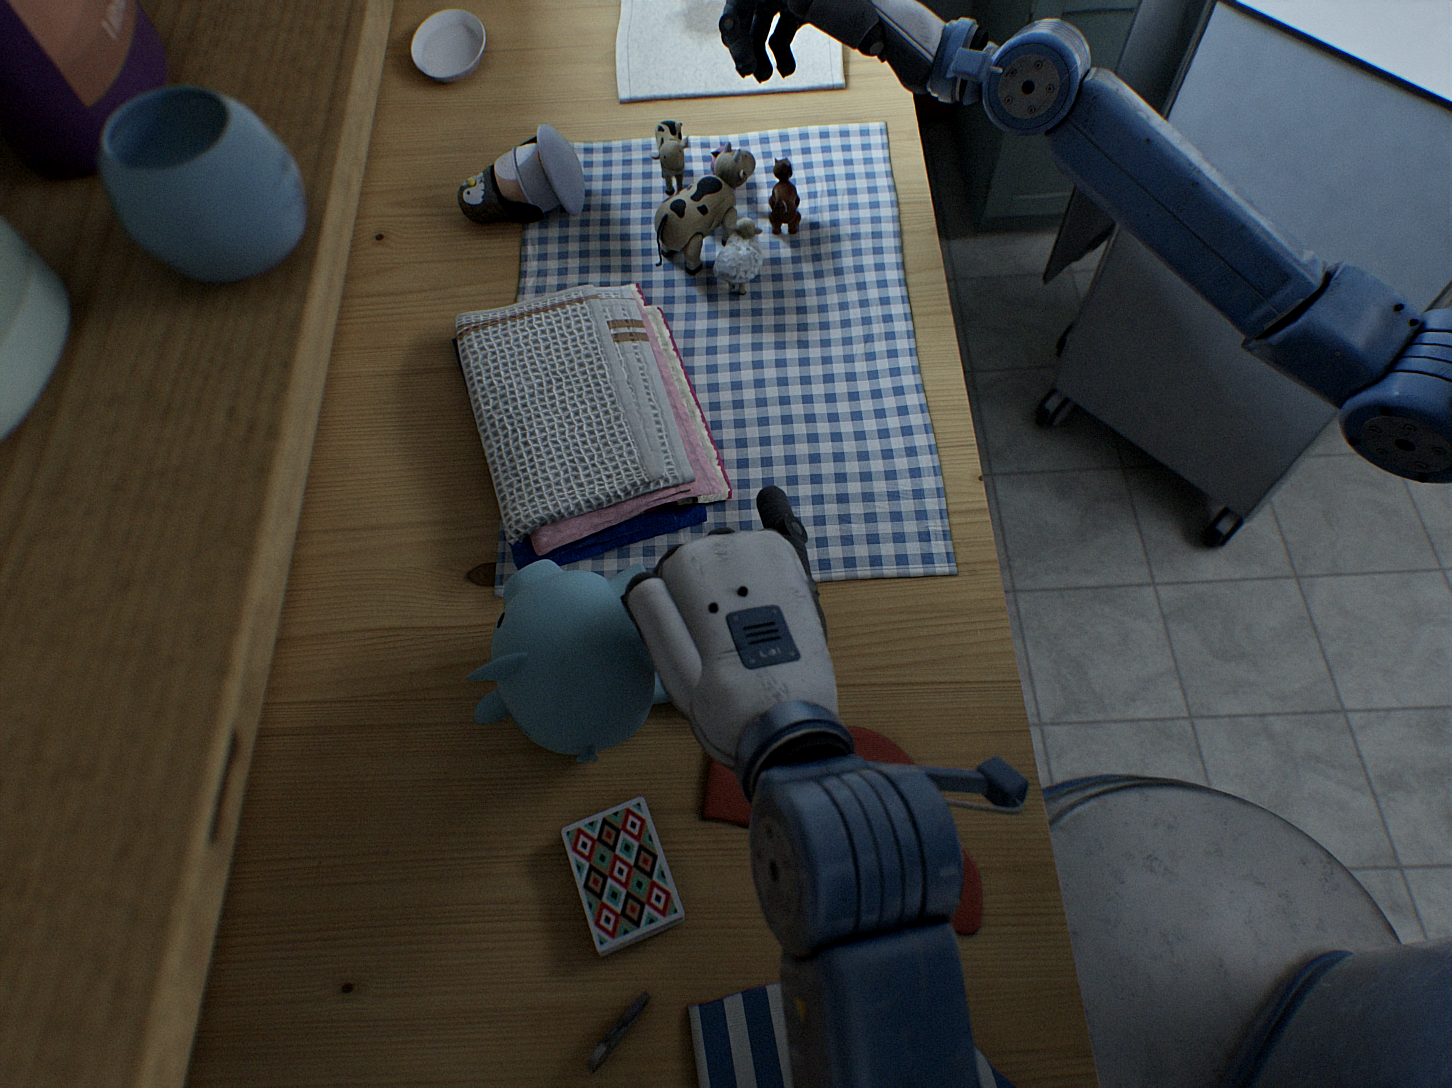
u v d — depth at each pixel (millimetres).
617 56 1128
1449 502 1833
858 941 437
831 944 437
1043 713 1677
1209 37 1240
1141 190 828
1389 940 1236
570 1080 652
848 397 899
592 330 881
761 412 895
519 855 721
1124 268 1570
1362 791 1597
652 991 675
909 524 834
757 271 935
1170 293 1535
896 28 832
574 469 813
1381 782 1602
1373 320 816
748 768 511
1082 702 1683
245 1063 666
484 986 681
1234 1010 1206
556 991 677
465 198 987
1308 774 1613
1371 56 1115
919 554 820
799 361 920
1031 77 809
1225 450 1661
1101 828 1311
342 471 885
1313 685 1681
